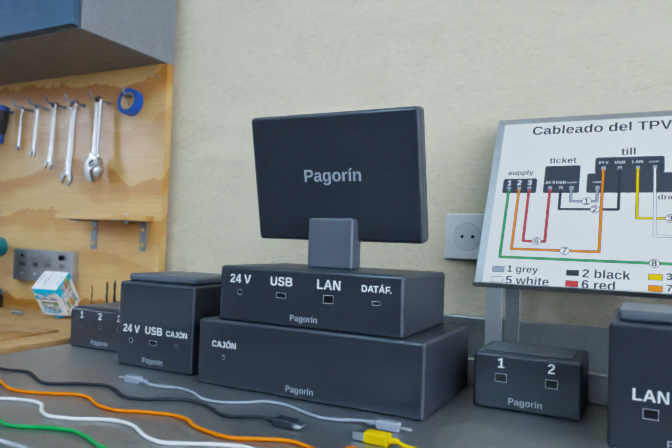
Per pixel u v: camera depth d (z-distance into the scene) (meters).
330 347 0.741
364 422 0.665
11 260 1.597
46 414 0.652
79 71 1.478
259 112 1.307
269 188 0.879
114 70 1.455
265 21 1.310
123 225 1.419
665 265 0.798
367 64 1.194
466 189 1.094
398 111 0.771
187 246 1.381
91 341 1.044
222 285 0.824
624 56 0.985
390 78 1.171
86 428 0.620
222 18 1.364
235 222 1.323
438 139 1.122
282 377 0.770
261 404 0.734
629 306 0.669
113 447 0.568
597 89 1.001
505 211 0.933
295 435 0.622
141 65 1.406
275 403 0.734
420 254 1.128
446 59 1.121
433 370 0.715
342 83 1.218
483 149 1.083
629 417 0.611
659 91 0.960
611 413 0.619
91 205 1.471
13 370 0.855
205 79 1.378
